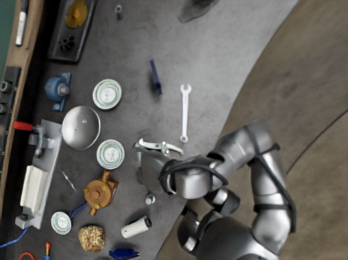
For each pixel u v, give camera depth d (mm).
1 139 612
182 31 422
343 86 817
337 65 810
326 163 896
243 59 388
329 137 867
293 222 283
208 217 683
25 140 774
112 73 546
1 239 964
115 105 578
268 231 316
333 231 963
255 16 364
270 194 304
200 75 442
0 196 714
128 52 502
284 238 298
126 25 474
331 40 802
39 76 655
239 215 1206
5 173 679
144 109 544
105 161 645
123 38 492
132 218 674
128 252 687
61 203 789
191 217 1110
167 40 445
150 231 658
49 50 583
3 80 537
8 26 467
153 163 362
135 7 448
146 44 472
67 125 648
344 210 921
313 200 961
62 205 790
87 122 623
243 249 357
